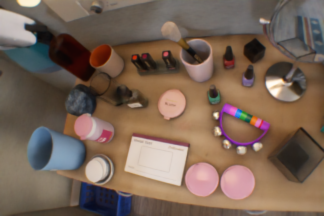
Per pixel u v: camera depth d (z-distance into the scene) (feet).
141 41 1.999
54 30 1.878
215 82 1.595
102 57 1.936
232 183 1.252
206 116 1.532
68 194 4.093
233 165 1.353
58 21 1.726
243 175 1.248
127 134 1.701
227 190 1.253
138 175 1.553
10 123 2.821
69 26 1.807
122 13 1.595
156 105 1.700
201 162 1.433
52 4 1.333
